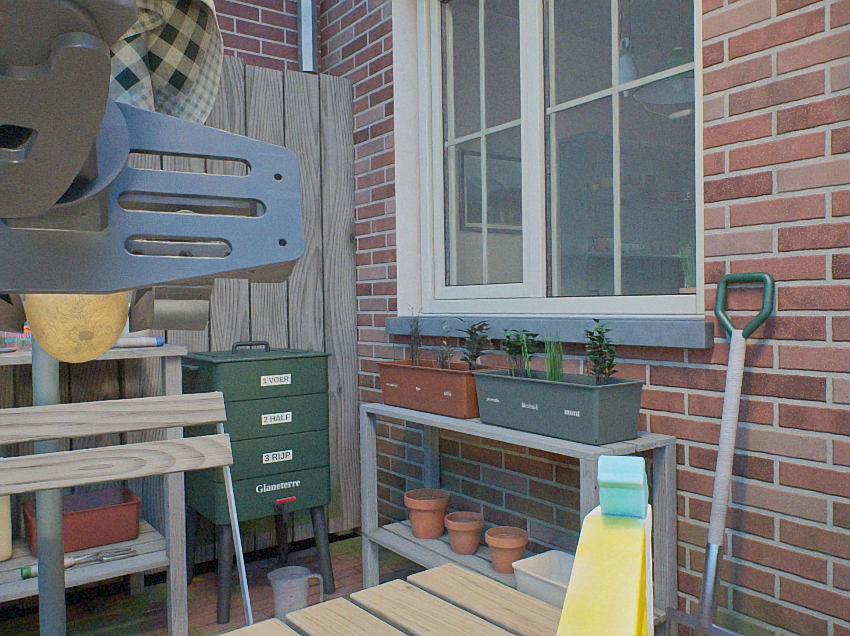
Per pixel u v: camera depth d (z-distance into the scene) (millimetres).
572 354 2016
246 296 2696
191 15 760
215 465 1092
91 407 1044
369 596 668
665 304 1868
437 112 2678
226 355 2283
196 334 2587
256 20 2962
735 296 1613
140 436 2477
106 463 1021
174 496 2027
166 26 772
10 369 2247
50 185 159
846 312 1422
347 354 2951
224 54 2884
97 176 187
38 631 2163
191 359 2337
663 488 1721
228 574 2209
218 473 2186
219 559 2212
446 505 2285
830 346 1449
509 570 1980
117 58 724
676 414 1746
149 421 1074
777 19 1519
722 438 1536
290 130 2795
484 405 1955
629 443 1671
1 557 2018
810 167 1472
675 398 1747
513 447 2225
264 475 2266
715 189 1646
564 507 2056
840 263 1429
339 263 2926
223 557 2207
